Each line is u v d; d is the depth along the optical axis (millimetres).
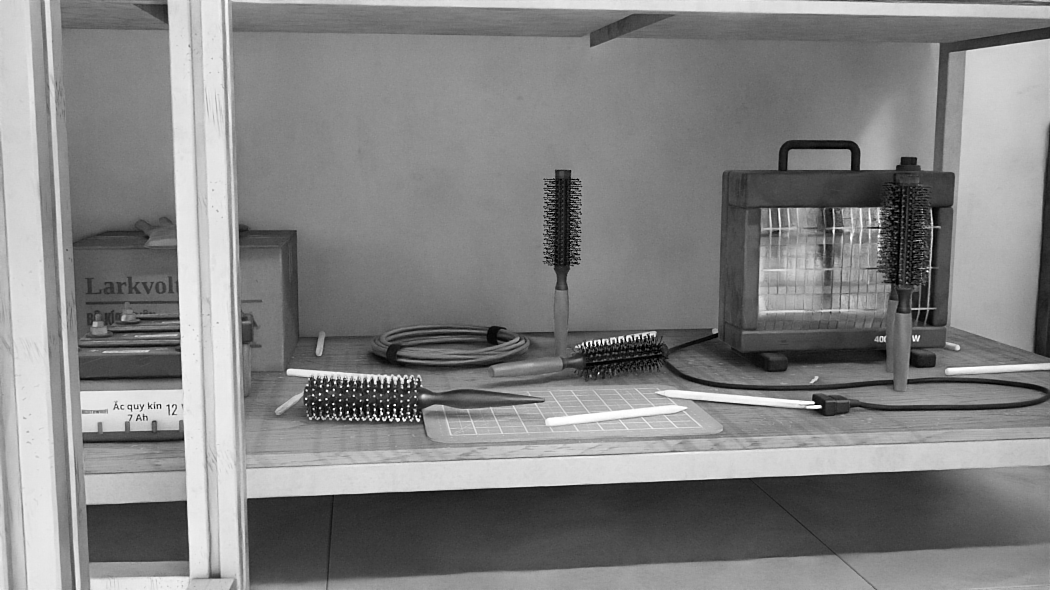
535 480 1080
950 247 1447
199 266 877
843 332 1442
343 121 1658
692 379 1350
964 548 1360
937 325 1461
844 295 1506
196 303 877
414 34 1656
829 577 1269
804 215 1482
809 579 1263
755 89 1741
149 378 1072
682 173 1742
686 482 1616
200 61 859
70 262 532
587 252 1738
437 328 1593
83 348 1087
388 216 1687
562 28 1461
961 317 1843
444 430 1117
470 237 1709
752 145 1752
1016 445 1149
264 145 1647
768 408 1223
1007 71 1796
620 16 1313
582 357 1339
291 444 1074
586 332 1694
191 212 867
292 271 1518
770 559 1322
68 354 529
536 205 1716
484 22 1387
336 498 1539
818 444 1117
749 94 1740
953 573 1282
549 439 1093
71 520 538
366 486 1057
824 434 1118
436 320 1719
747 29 1465
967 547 1364
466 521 1449
